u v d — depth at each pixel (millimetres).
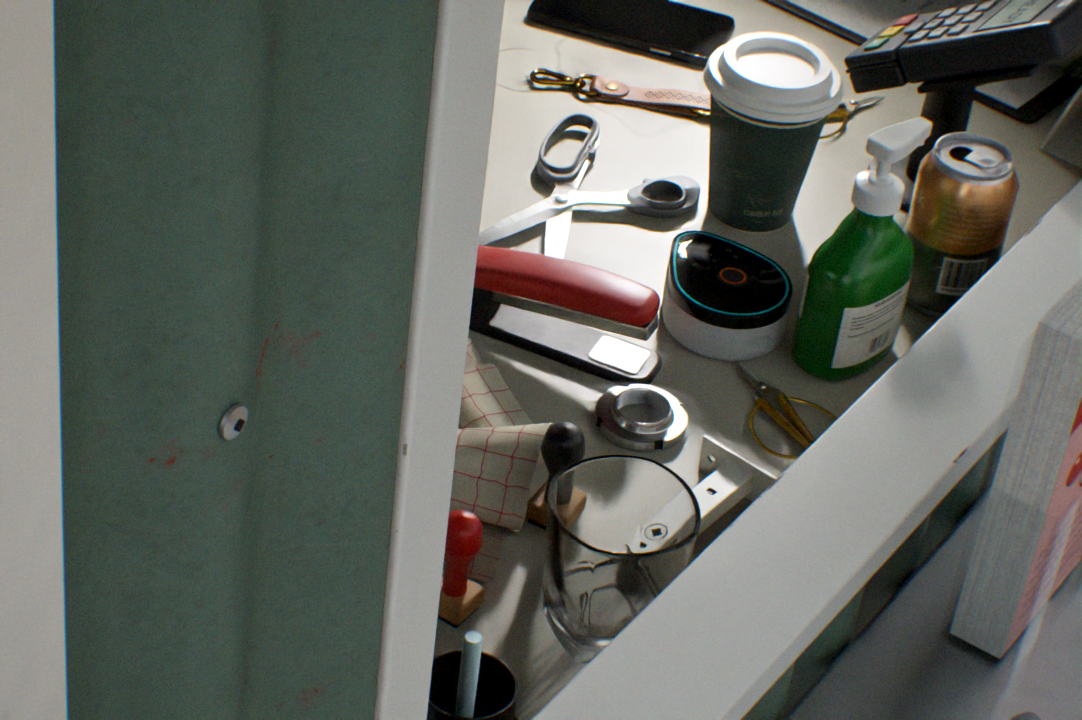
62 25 552
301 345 712
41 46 517
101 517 664
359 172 682
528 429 1432
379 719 842
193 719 732
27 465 580
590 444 1497
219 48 591
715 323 1556
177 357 644
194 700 727
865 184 1510
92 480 652
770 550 1280
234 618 723
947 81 1669
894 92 1862
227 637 723
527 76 1826
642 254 1660
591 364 1547
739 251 1608
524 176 1720
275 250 681
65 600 650
